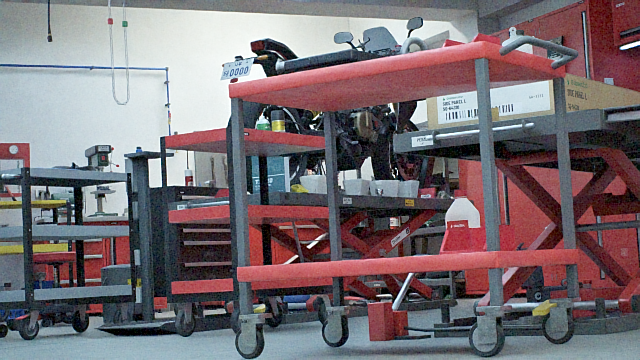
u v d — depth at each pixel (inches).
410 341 165.83
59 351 189.90
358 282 313.18
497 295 127.07
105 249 414.42
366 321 245.14
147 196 269.83
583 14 330.84
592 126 156.16
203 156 455.49
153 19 453.37
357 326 223.53
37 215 428.73
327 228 274.72
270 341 185.97
